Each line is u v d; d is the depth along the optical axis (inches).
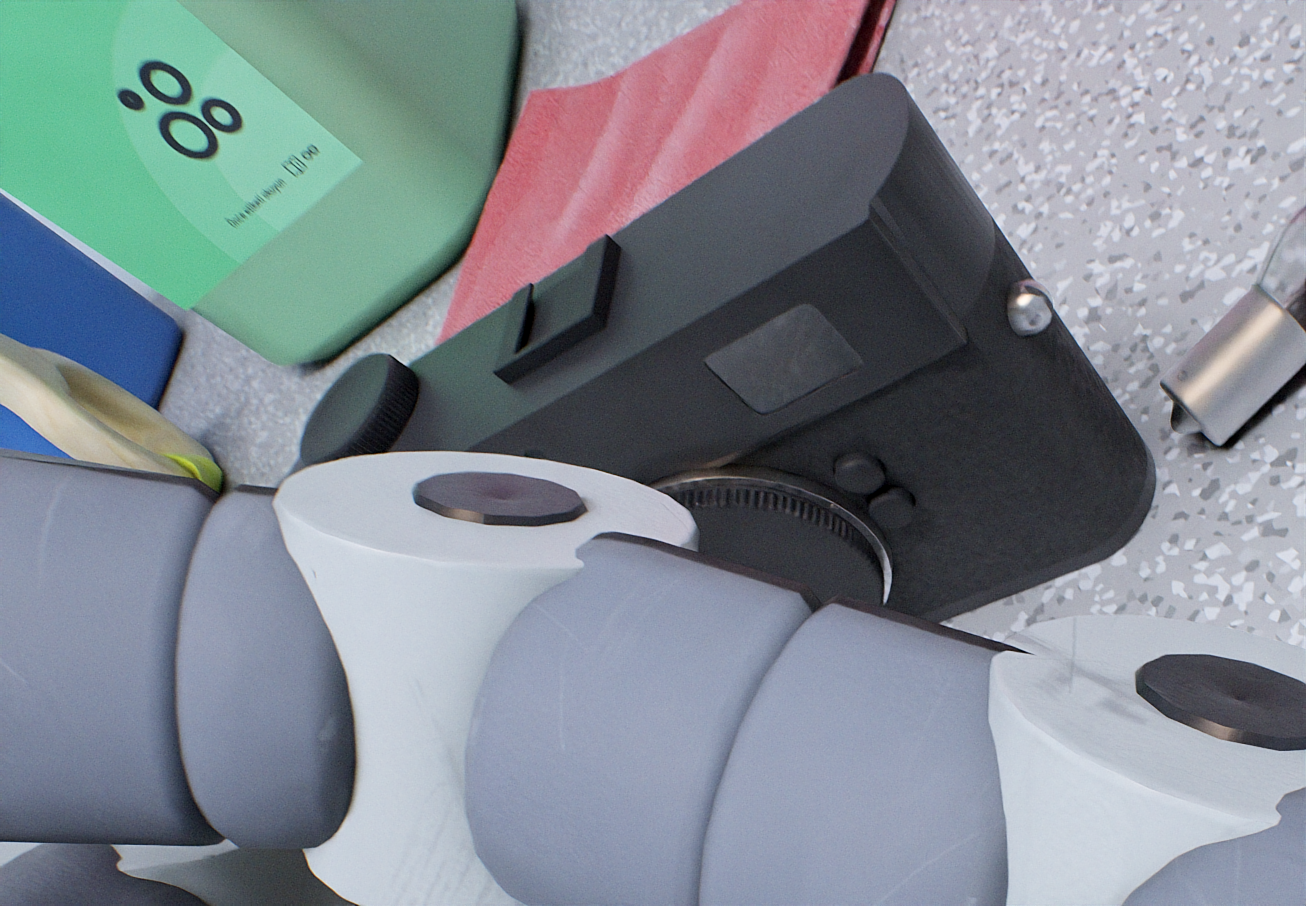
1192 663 2.20
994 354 6.78
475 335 7.89
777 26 13.99
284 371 19.79
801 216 6.21
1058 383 7.22
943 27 12.78
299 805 2.38
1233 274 8.80
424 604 2.23
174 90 15.13
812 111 6.64
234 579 2.26
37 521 2.22
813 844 2.02
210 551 2.27
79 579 2.19
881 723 2.04
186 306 17.50
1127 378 8.94
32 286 21.31
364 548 2.20
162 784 2.30
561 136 16.13
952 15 12.78
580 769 2.15
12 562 2.17
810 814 2.02
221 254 16.91
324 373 18.74
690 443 7.17
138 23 14.52
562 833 2.19
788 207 6.33
